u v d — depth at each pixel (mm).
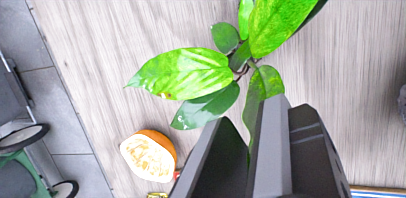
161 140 251
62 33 258
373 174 229
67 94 1329
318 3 115
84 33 251
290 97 220
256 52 143
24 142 1254
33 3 252
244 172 70
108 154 321
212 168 57
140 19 227
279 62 209
